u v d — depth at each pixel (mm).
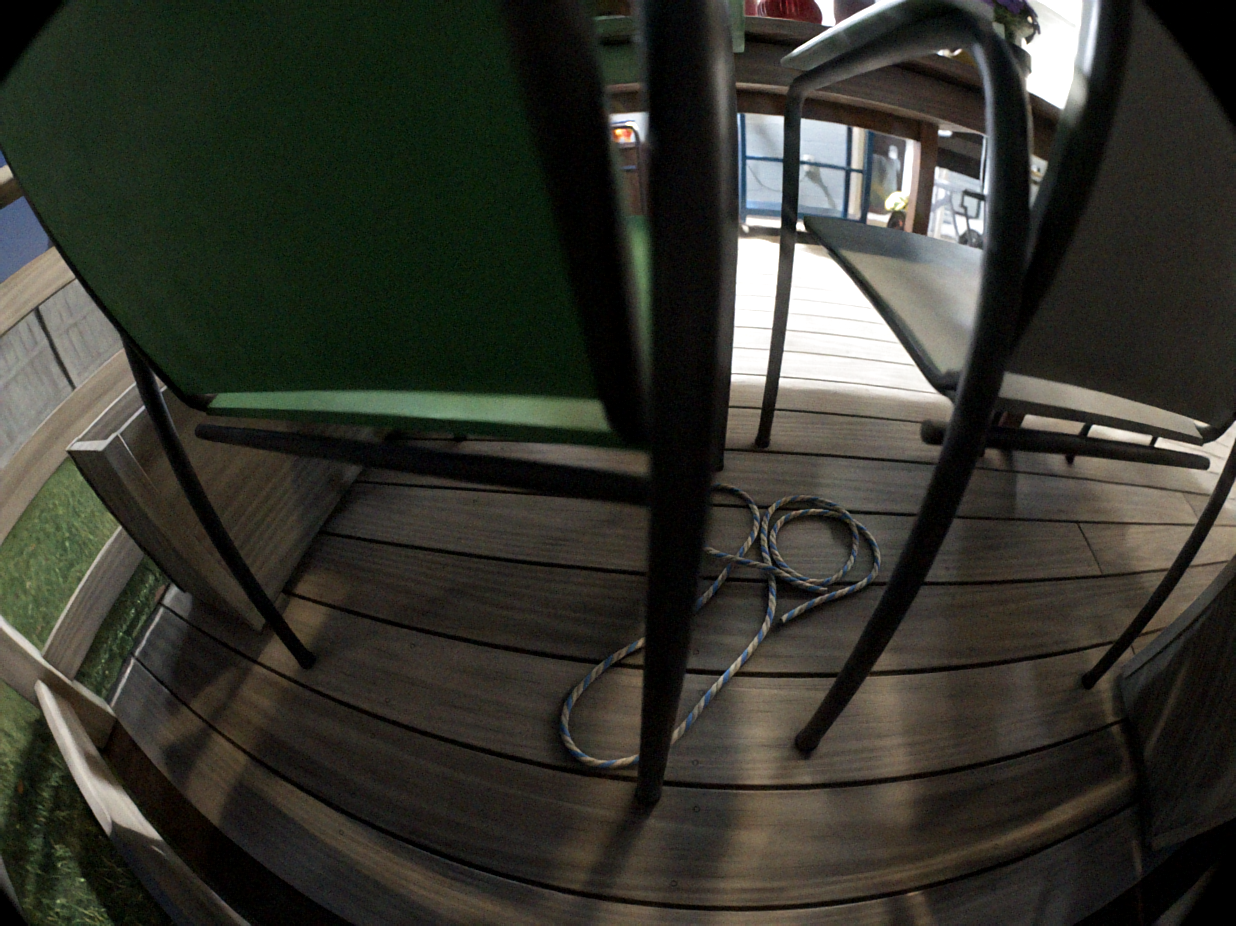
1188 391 126
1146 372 141
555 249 127
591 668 530
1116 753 240
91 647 515
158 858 167
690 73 78
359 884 313
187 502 427
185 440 419
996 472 689
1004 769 317
